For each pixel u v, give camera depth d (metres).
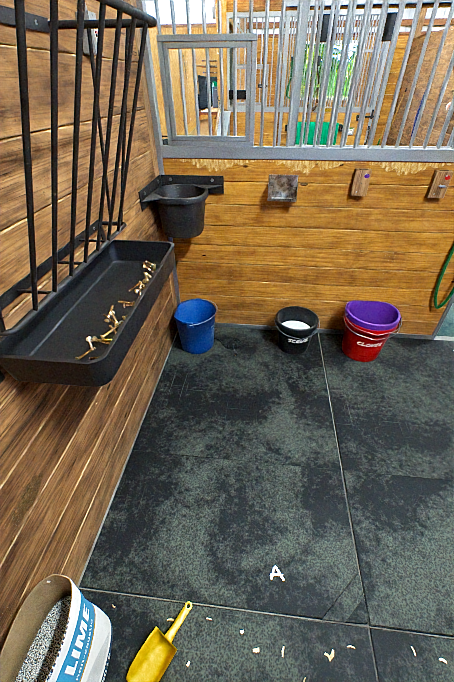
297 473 1.655
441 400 2.028
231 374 2.215
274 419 1.919
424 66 5.981
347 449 1.761
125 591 1.275
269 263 2.260
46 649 0.898
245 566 1.339
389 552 1.376
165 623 1.199
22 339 0.877
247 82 1.645
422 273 2.188
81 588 1.290
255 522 1.472
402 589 1.276
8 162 0.822
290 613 1.220
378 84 4.281
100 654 1.031
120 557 1.366
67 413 1.153
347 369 2.248
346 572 1.321
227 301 2.498
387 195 1.904
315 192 1.934
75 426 1.210
